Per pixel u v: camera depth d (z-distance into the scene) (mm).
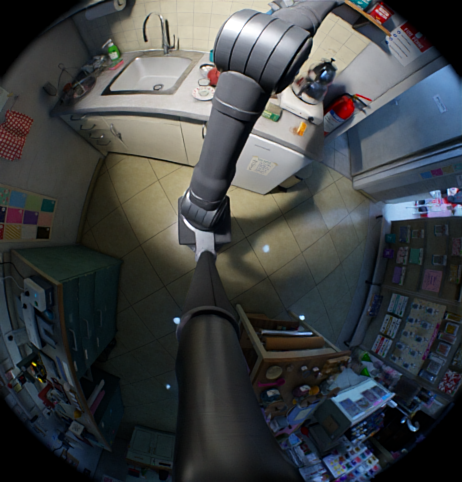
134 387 1352
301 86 539
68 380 463
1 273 313
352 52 328
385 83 387
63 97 455
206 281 198
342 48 337
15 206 427
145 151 1168
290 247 1633
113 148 1140
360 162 1593
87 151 1038
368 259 1840
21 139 302
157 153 1185
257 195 1580
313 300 1687
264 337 941
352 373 1901
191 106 603
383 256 1680
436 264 872
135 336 1389
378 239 1882
